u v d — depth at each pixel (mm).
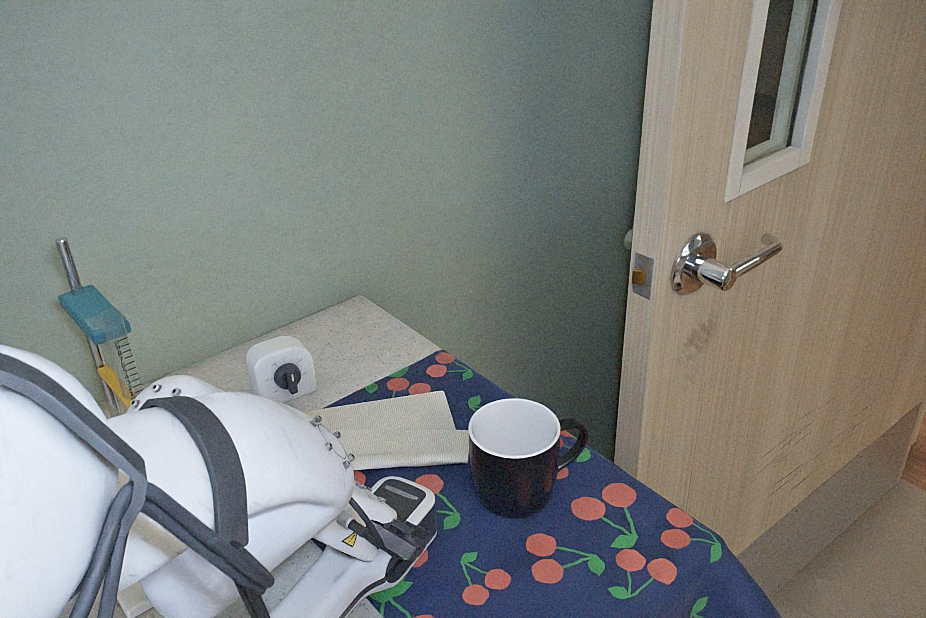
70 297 761
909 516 2060
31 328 953
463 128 1244
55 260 940
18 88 850
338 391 1040
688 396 1238
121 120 925
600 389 1772
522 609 759
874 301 1556
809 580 1907
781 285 1288
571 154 1420
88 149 915
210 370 1087
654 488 1285
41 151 886
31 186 894
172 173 986
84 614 264
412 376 1060
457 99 1215
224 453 419
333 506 498
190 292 1062
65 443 267
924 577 1907
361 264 1221
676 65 922
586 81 1373
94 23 871
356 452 939
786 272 1282
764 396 1412
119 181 950
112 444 271
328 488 482
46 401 257
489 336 1471
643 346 1121
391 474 911
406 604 767
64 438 268
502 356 1516
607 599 763
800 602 1858
